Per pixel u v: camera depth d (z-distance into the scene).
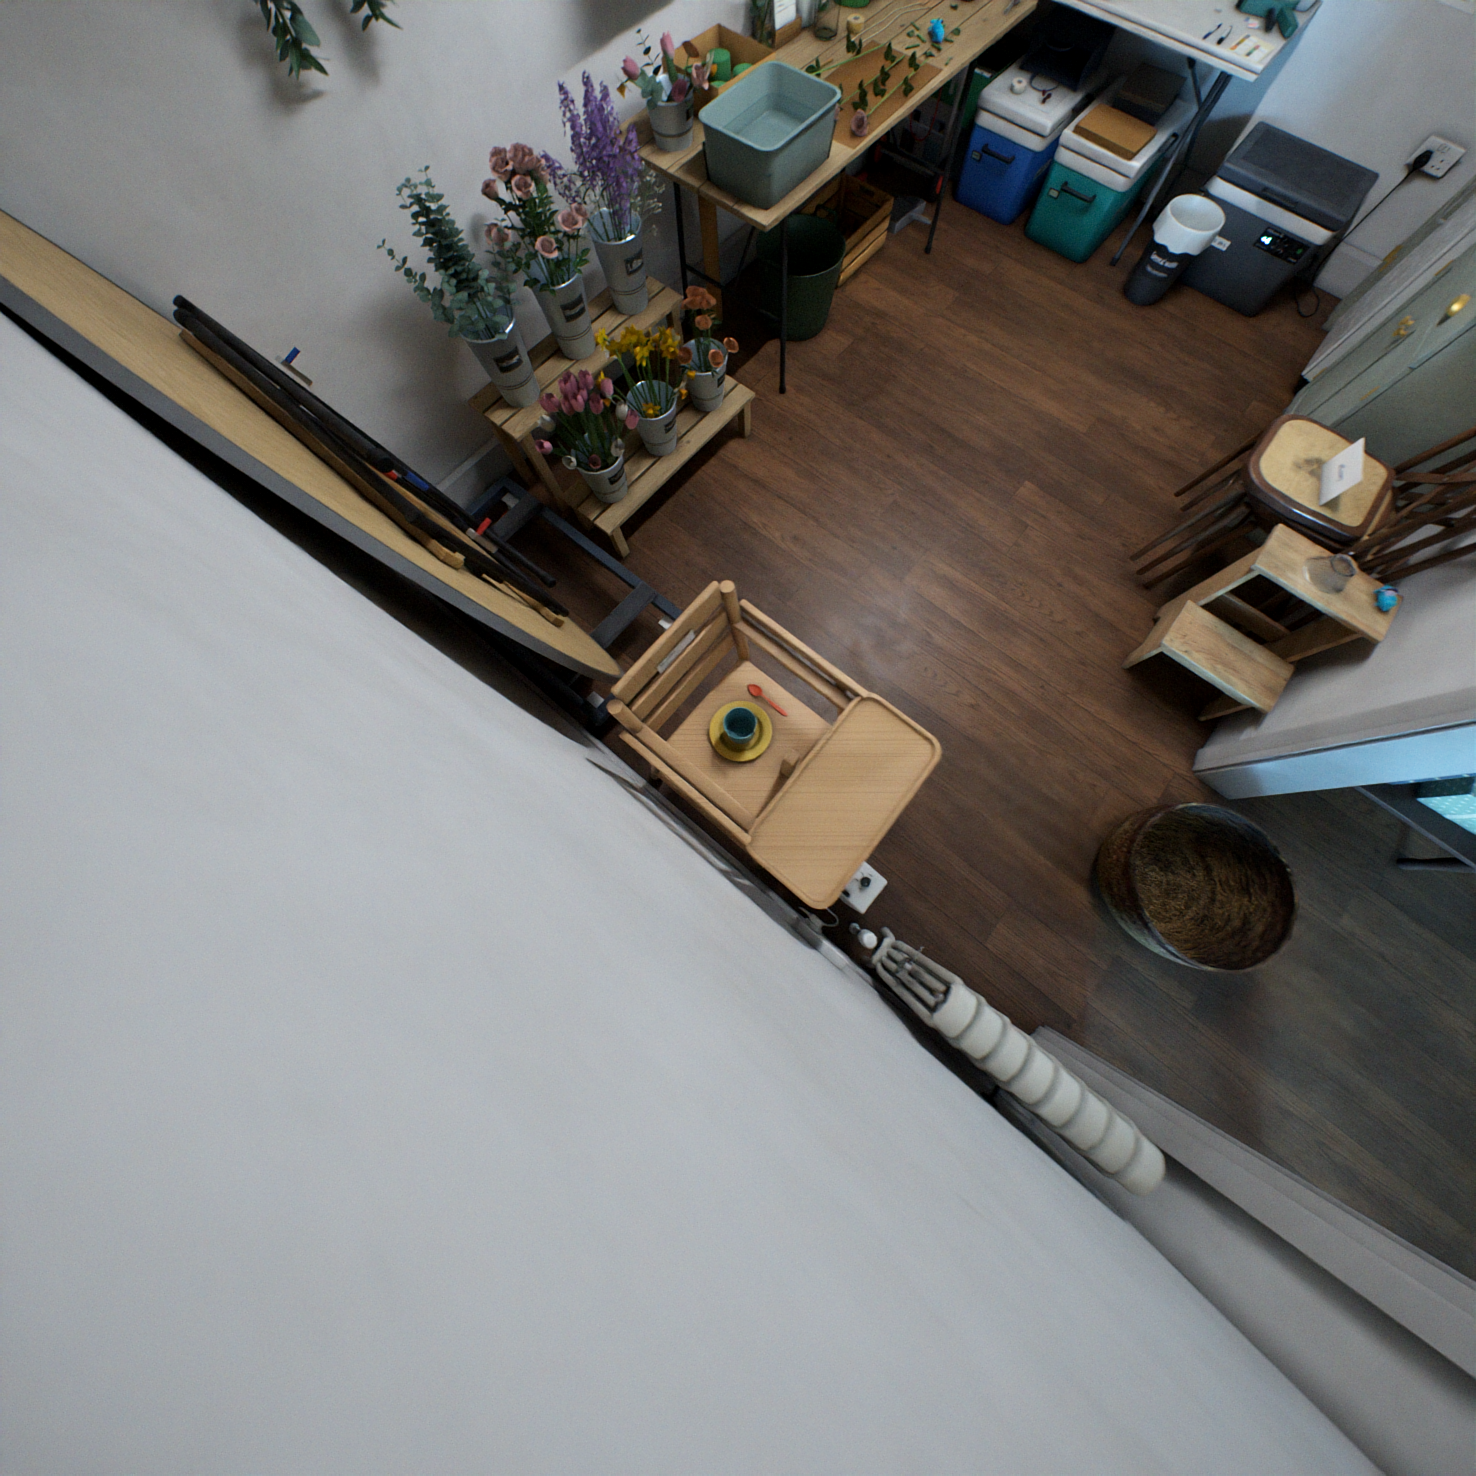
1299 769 1.485
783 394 2.278
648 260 2.066
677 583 2.024
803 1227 0.166
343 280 1.363
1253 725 1.697
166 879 0.104
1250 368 2.315
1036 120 2.195
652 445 1.891
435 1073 0.113
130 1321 0.054
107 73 0.905
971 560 2.047
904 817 1.775
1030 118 2.202
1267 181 2.048
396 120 1.246
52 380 0.404
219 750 0.155
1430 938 1.661
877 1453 0.110
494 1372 0.074
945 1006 0.984
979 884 1.715
